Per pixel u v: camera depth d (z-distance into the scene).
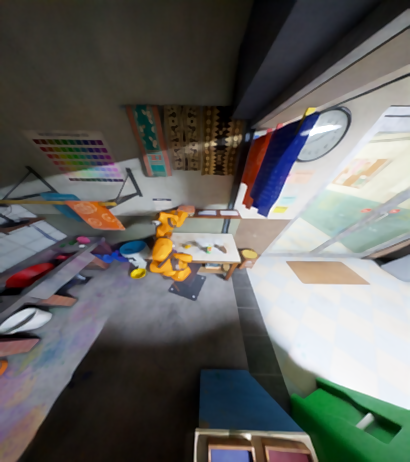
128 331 1.215
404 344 1.160
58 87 0.638
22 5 0.473
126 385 0.927
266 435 0.413
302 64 0.287
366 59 0.237
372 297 1.557
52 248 1.533
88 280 1.709
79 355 1.063
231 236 1.568
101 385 0.925
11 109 0.710
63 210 1.147
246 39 0.428
